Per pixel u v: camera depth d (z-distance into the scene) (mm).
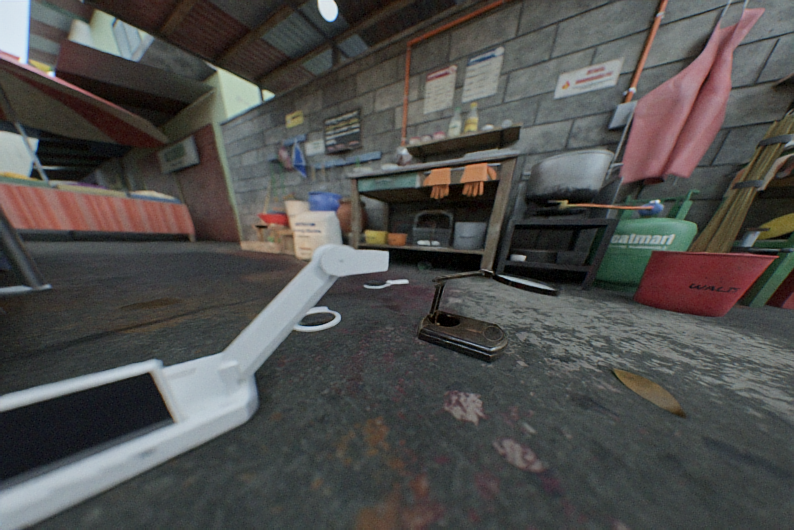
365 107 1574
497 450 183
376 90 1503
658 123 881
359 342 361
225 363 187
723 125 856
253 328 196
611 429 210
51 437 124
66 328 365
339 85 1626
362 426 201
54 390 122
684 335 451
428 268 1331
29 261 218
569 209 867
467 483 157
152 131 2716
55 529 125
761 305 703
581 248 1190
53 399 121
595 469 171
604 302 694
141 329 373
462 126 1303
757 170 524
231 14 1388
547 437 198
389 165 1423
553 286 315
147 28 1484
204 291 620
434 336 361
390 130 1532
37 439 121
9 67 2000
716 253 541
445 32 1212
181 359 292
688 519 142
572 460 178
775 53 762
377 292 694
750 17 738
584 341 402
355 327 419
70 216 2080
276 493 146
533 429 206
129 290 598
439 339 355
